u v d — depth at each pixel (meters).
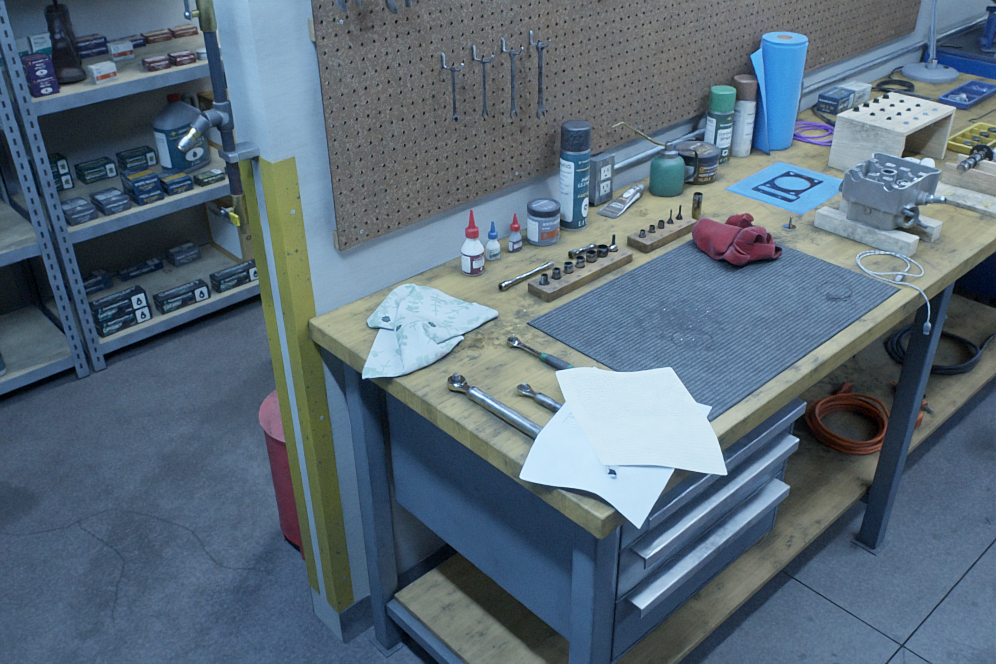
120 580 2.443
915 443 2.591
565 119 2.060
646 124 2.265
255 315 3.577
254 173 1.688
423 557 2.357
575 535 1.461
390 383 1.642
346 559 2.155
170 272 3.669
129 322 3.313
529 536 1.668
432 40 1.729
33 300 3.462
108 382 3.211
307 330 1.817
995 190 2.195
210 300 3.478
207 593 2.401
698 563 1.653
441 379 1.620
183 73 3.064
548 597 1.697
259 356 3.335
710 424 1.502
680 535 1.556
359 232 1.785
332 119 1.646
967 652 2.212
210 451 2.887
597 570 1.459
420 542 2.325
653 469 1.389
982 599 2.348
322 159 1.691
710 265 1.950
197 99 3.620
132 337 3.305
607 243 2.051
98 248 3.578
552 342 1.715
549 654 2.008
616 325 1.754
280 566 2.477
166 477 2.787
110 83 2.933
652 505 1.360
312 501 2.066
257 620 2.324
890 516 2.603
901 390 2.249
